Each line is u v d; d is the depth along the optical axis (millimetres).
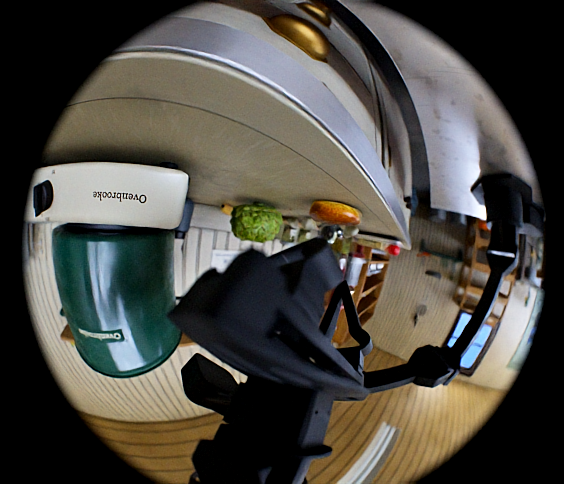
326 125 61
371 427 661
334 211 207
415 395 888
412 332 1690
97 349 67
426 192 1389
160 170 95
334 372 69
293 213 458
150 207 105
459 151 101
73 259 53
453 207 288
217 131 72
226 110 52
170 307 226
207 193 308
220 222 621
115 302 107
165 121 51
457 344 134
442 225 1463
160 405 456
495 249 103
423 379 123
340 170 108
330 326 128
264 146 92
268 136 78
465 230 1140
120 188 75
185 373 80
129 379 342
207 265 638
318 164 107
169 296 224
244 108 52
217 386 74
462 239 1190
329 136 68
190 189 271
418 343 1558
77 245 58
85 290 68
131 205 90
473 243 913
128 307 126
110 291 101
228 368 822
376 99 197
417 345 1561
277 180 168
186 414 598
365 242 753
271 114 56
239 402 55
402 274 1976
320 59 77
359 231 557
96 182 52
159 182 100
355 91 133
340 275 66
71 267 50
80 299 59
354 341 2325
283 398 50
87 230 80
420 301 1687
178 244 534
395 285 2051
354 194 157
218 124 65
